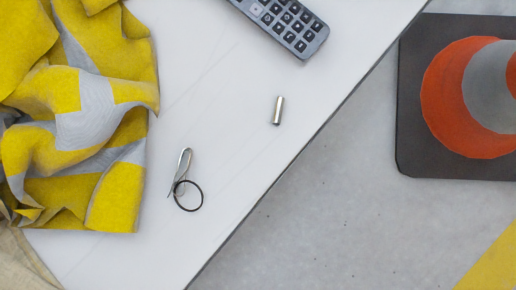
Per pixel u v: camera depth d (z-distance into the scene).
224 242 0.823
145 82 0.814
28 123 0.798
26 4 0.789
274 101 0.826
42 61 0.808
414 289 1.546
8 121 0.810
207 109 0.826
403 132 1.535
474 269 1.547
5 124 0.809
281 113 0.819
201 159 0.824
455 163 1.533
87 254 0.820
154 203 0.822
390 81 1.561
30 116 0.821
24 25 0.789
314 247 1.548
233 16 0.830
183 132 0.825
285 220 1.550
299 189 1.552
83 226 0.812
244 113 0.826
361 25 0.830
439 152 1.534
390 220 1.551
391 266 1.547
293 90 0.827
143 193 0.822
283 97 0.820
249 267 1.546
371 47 0.829
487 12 1.567
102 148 0.813
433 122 1.522
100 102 0.768
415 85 1.539
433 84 1.497
